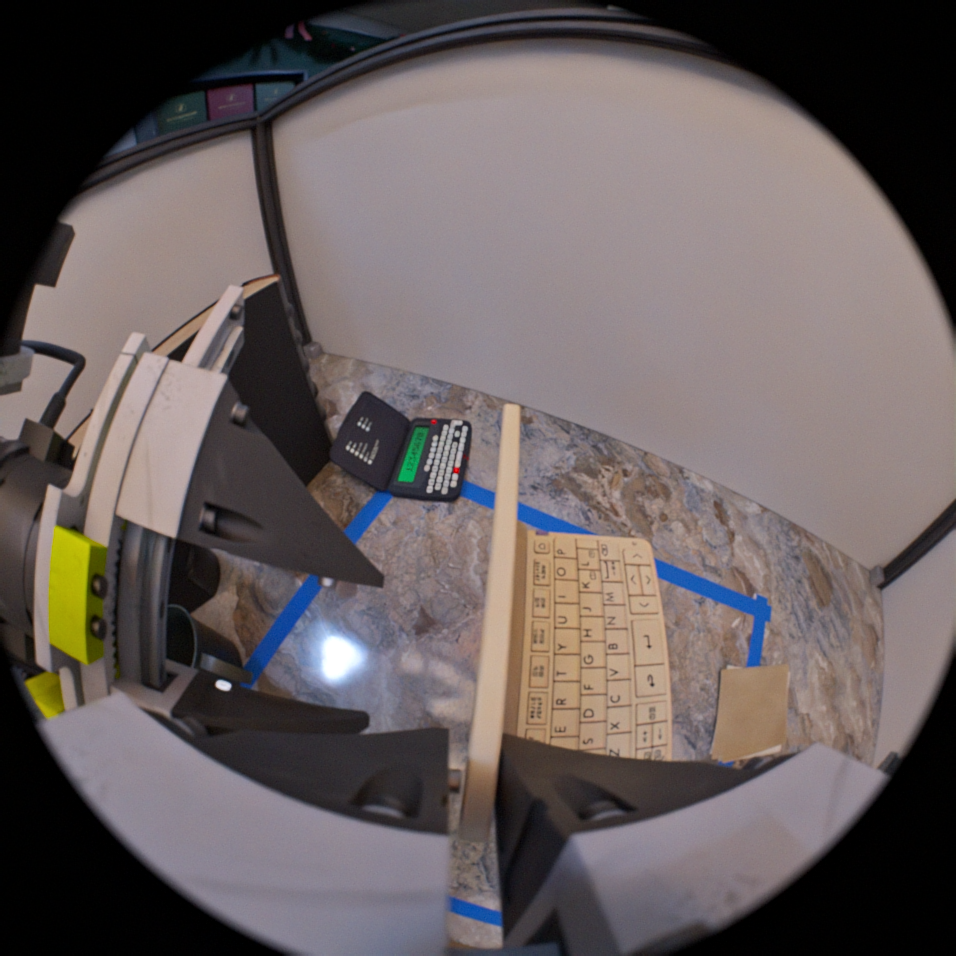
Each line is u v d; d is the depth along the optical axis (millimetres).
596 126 172
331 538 93
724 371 313
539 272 346
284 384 326
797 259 163
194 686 63
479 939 92
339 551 94
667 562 356
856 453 240
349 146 266
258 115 185
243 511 73
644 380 385
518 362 461
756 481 382
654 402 399
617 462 448
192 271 321
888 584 251
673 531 381
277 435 346
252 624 308
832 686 211
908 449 161
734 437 362
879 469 218
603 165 209
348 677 284
